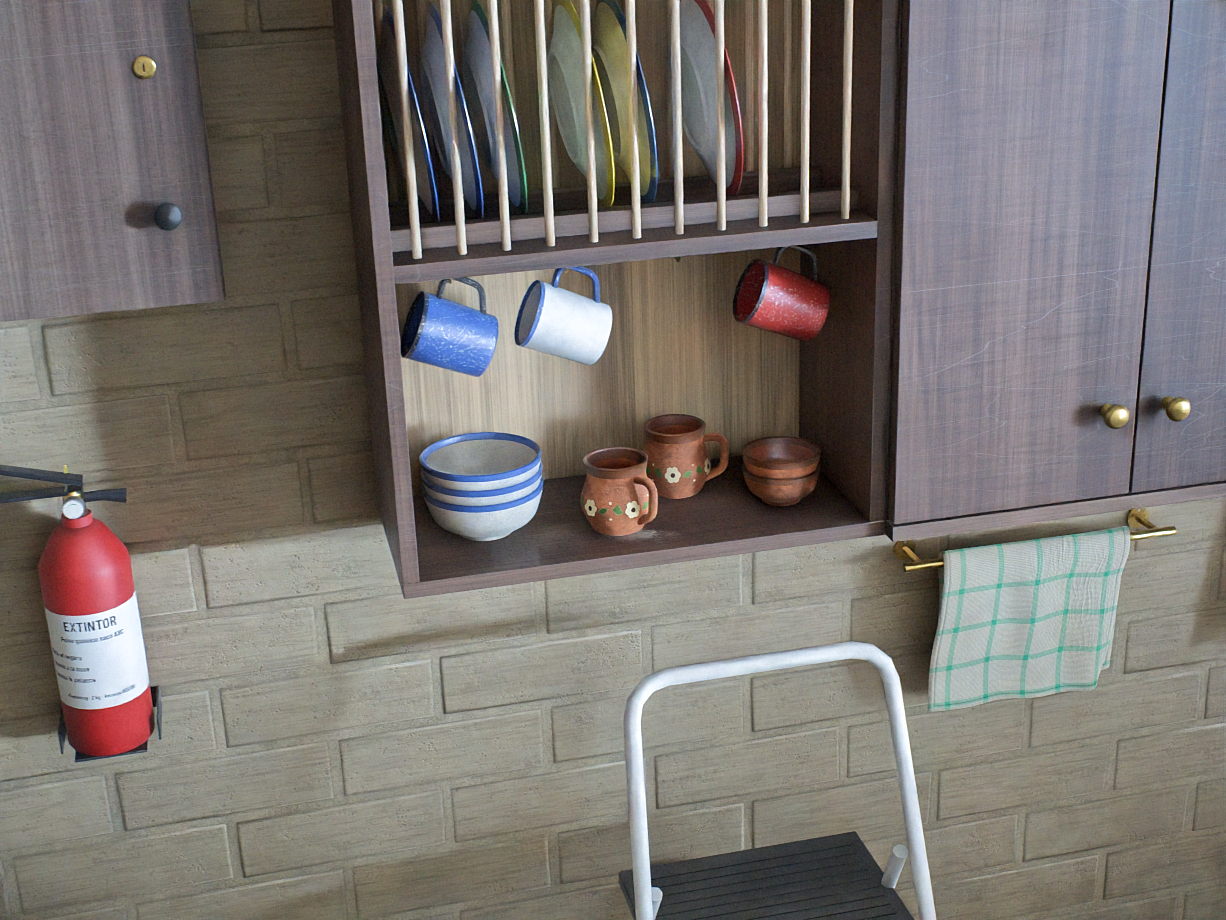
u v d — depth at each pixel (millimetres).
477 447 2153
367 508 2240
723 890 2275
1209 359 2108
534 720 2415
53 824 2296
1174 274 2054
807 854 2347
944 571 2389
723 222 1942
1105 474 2132
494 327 1990
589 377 2232
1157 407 2115
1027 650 2468
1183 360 2100
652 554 2047
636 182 1901
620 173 2145
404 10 2013
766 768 2537
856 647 2167
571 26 1885
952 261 1978
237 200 2060
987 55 1899
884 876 2261
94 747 2141
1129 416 2110
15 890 2321
